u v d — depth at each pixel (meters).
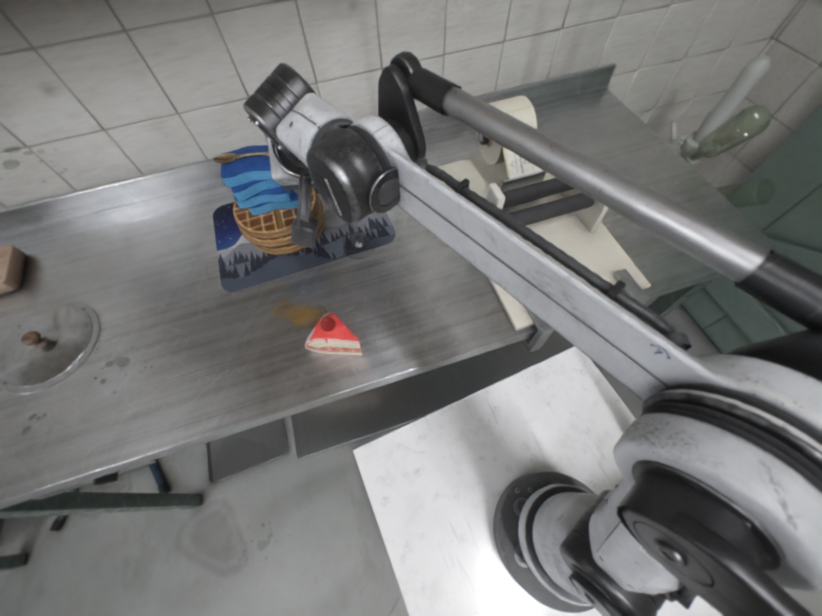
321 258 0.742
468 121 0.198
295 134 0.247
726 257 0.139
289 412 0.604
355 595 1.146
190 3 0.615
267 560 1.203
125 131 0.750
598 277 0.175
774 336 1.240
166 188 0.845
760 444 0.118
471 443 0.566
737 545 0.114
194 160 0.846
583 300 0.167
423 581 0.483
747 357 0.140
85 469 0.561
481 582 0.480
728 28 0.993
